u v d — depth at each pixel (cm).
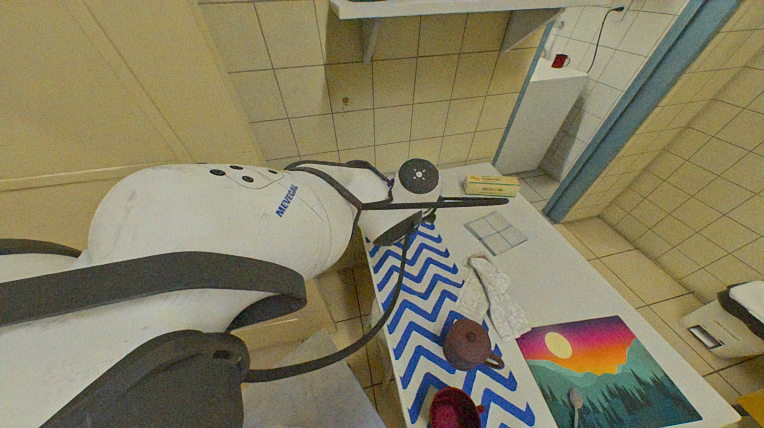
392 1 50.9
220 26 59.6
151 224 11.0
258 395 62.5
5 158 38.5
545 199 198.9
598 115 173.7
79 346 9.2
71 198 45.5
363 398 61.6
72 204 46.4
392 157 100.4
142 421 8.1
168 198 11.5
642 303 136.2
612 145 133.9
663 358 55.0
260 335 110.5
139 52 32.6
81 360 8.8
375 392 109.6
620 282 145.5
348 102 80.1
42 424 7.3
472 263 69.3
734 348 110.4
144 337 10.0
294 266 17.1
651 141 133.7
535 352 56.1
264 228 14.5
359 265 155.8
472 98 89.6
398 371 54.1
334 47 68.3
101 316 10.3
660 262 153.4
